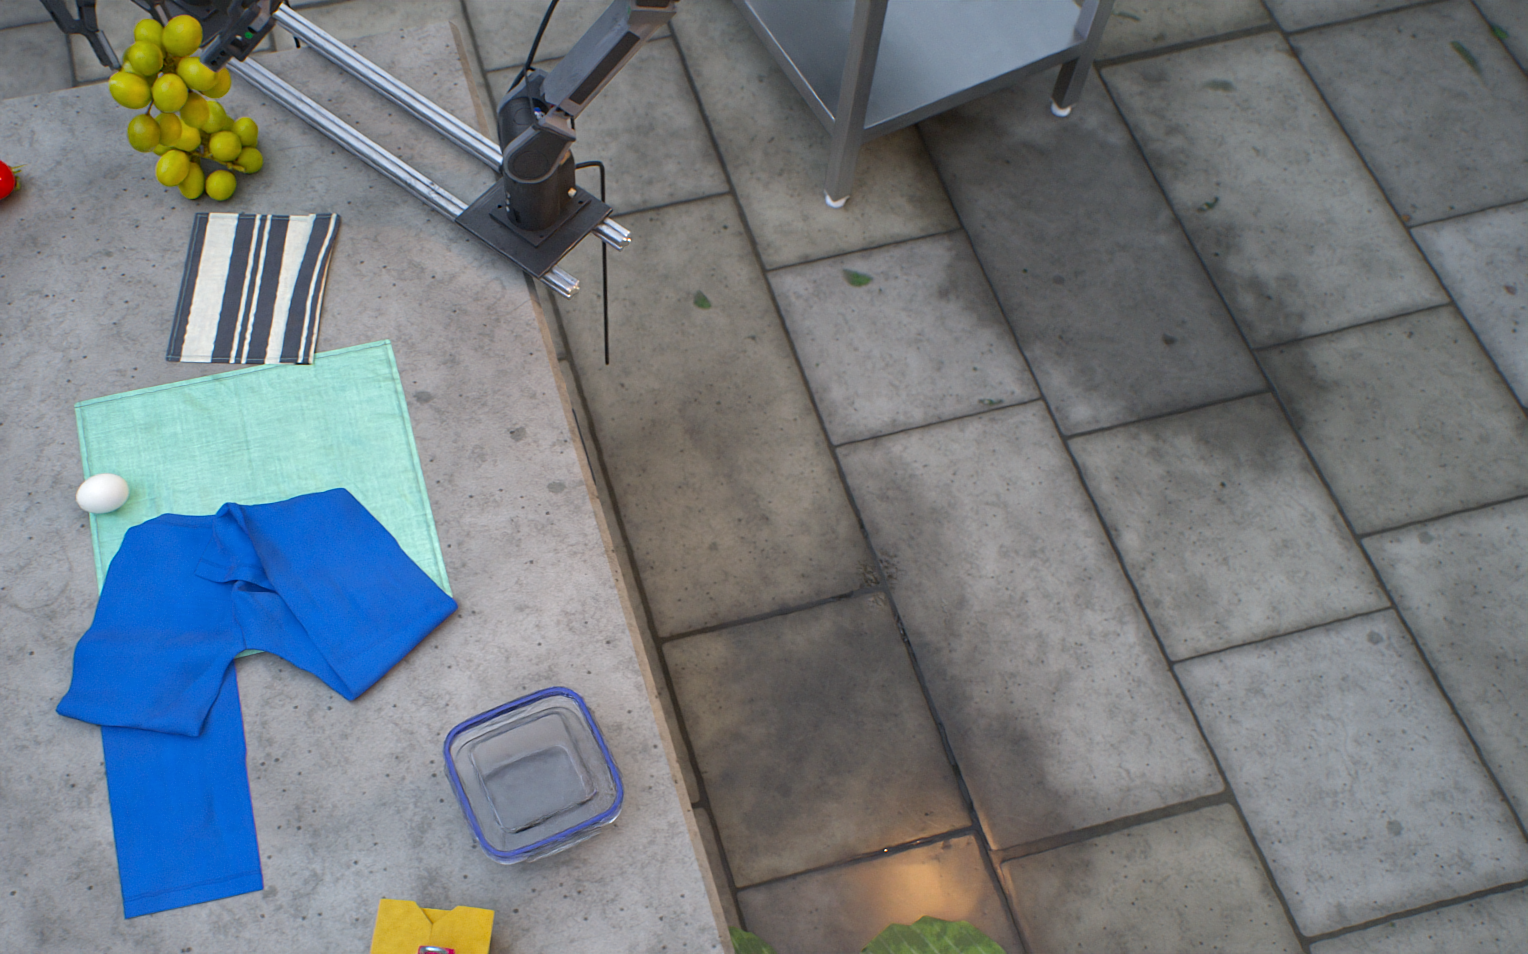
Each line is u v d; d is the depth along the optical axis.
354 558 1.557
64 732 1.473
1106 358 2.667
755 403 2.622
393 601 1.526
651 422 2.603
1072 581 2.463
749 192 2.840
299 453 1.621
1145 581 2.464
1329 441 2.588
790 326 2.698
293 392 1.657
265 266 1.737
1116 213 2.818
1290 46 3.011
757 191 2.841
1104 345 2.680
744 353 2.670
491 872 1.410
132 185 1.792
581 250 2.775
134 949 1.376
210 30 1.871
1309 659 2.400
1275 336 2.689
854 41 2.479
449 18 3.043
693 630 2.420
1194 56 2.999
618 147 2.890
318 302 1.704
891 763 2.317
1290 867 2.244
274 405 1.649
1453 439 2.590
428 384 1.664
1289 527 2.511
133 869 1.408
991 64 2.724
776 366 2.658
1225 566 2.477
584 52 1.527
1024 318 2.707
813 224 2.805
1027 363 2.662
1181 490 2.543
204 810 1.435
